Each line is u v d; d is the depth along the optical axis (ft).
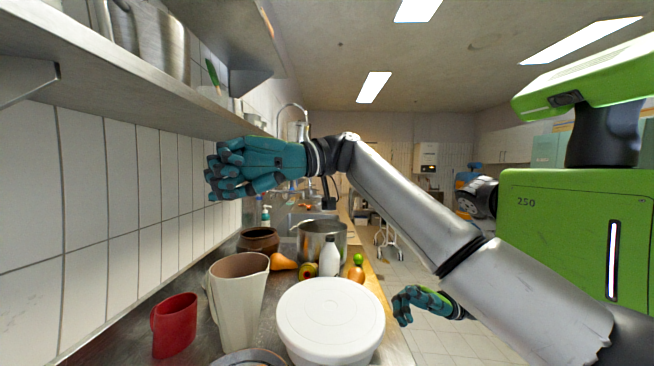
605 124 1.352
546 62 8.606
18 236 1.195
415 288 1.550
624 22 6.756
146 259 1.892
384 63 8.570
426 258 0.747
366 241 12.067
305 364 1.494
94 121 1.478
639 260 1.170
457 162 15.953
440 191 16.109
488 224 2.103
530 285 0.585
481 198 1.972
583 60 1.419
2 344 1.201
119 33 1.148
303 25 6.442
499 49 7.717
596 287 1.287
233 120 1.505
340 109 15.366
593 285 1.295
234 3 1.970
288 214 6.232
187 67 1.354
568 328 0.539
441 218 0.751
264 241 2.936
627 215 1.189
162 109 1.220
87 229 1.458
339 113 15.788
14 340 1.233
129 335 1.725
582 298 0.565
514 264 0.618
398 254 9.674
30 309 1.264
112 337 1.603
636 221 1.170
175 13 2.159
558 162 8.807
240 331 1.602
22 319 1.245
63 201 1.342
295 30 6.680
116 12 1.137
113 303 1.657
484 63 8.637
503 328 0.608
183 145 2.285
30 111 1.220
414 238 0.781
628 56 1.178
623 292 1.214
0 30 0.588
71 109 1.371
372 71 9.159
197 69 2.517
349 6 5.683
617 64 1.183
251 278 1.540
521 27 6.659
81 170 1.414
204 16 2.162
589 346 0.522
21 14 0.533
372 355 1.617
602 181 1.257
